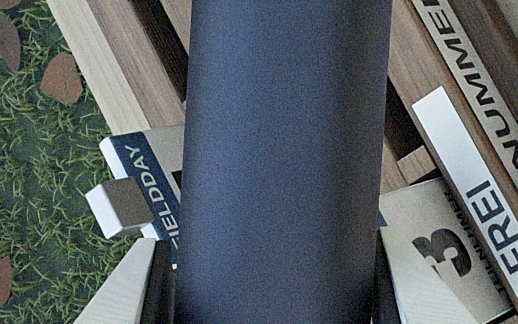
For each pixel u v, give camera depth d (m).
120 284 0.160
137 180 0.388
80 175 1.559
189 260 0.153
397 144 0.395
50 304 1.642
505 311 0.377
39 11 1.585
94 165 1.549
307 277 0.150
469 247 0.378
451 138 0.377
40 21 1.587
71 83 1.542
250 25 0.148
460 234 0.378
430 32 0.380
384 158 0.392
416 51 0.380
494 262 0.375
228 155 0.149
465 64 0.386
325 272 0.150
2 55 1.604
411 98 0.383
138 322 0.152
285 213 0.149
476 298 0.367
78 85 1.535
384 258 0.167
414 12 0.380
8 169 1.642
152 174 0.394
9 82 1.635
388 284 0.159
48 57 1.577
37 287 1.659
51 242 1.632
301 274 0.150
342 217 0.150
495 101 0.389
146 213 0.382
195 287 0.153
